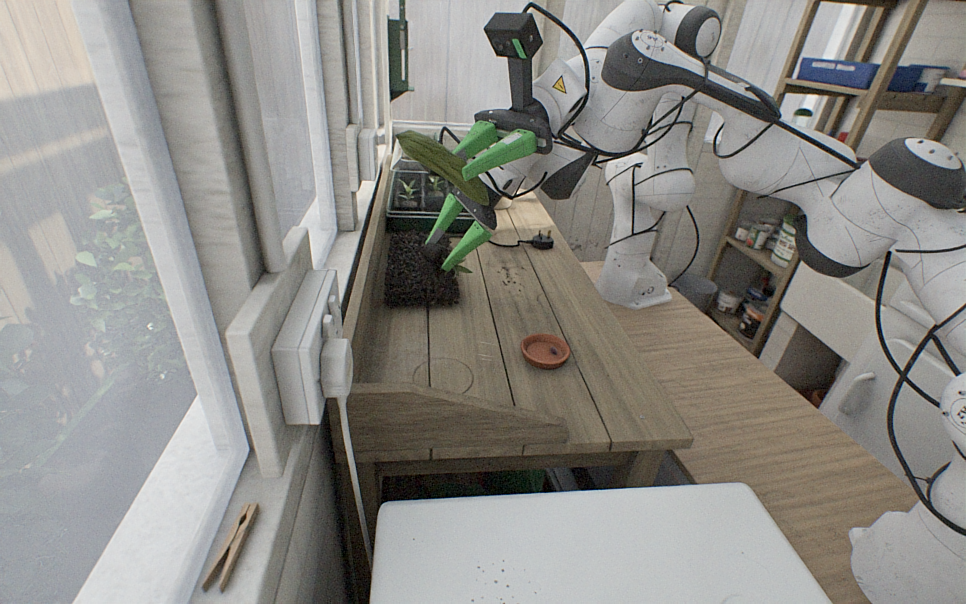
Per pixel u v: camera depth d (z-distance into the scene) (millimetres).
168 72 295
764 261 2101
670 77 620
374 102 1375
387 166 1363
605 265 1286
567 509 546
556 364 745
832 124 2106
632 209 1149
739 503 570
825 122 2180
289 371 383
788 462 828
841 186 664
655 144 1071
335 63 808
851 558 676
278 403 393
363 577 770
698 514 553
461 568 478
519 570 481
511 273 1041
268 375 367
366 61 1311
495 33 608
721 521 547
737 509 563
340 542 719
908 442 1248
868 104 1604
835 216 661
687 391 977
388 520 518
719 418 913
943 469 583
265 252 394
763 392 991
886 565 616
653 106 669
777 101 2023
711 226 2385
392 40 1526
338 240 928
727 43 1940
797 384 2088
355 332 648
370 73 1328
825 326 1735
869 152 1969
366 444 580
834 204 664
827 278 1728
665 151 1065
